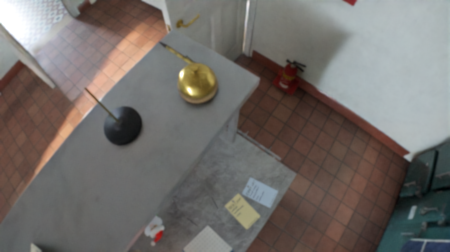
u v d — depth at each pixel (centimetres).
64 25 254.3
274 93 209.7
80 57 230.1
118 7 263.0
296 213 166.5
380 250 135.6
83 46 236.9
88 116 47.2
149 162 43.2
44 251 34.8
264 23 179.2
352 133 193.4
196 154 44.0
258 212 84.3
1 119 198.3
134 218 38.8
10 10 282.3
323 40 154.5
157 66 52.5
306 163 182.9
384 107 160.2
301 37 166.1
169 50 53.7
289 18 159.0
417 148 163.1
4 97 210.3
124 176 42.0
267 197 86.5
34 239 35.6
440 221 96.7
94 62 226.4
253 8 170.6
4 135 190.5
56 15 264.6
